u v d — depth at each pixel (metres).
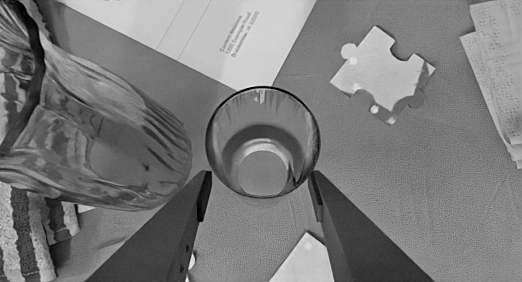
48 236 0.324
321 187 0.168
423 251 0.323
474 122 0.334
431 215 0.326
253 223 0.331
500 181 0.328
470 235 0.323
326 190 0.164
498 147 0.331
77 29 0.358
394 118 0.334
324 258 0.323
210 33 0.351
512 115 0.324
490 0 0.346
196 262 0.329
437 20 0.346
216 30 0.352
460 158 0.331
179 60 0.349
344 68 0.341
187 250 0.135
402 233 0.326
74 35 0.357
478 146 0.332
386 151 0.334
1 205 0.311
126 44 0.354
